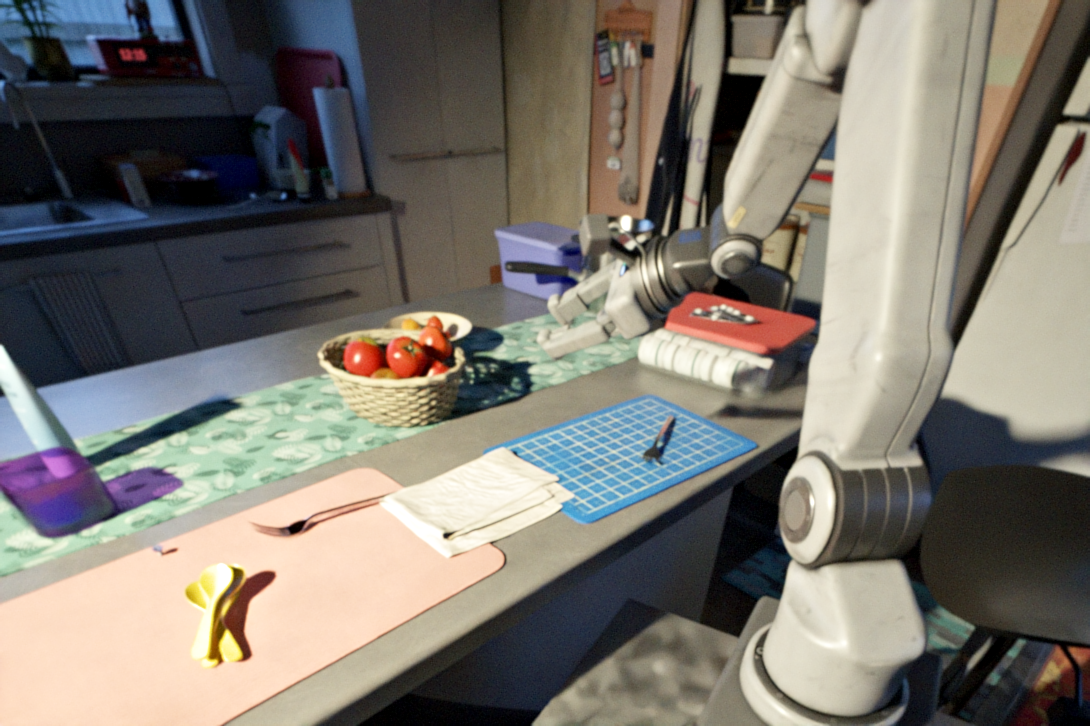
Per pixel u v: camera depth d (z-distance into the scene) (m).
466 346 1.156
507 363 1.102
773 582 2.138
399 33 1.898
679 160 1.874
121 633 0.580
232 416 0.916
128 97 1.896
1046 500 1.036
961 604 0.900
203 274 1.826
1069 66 1.472
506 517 0.741
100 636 0.576
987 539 1.012
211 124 2.093
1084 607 0.873
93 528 0.702
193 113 2.026
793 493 0.402
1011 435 1.942
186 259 1.778
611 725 0.715
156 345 1.834
